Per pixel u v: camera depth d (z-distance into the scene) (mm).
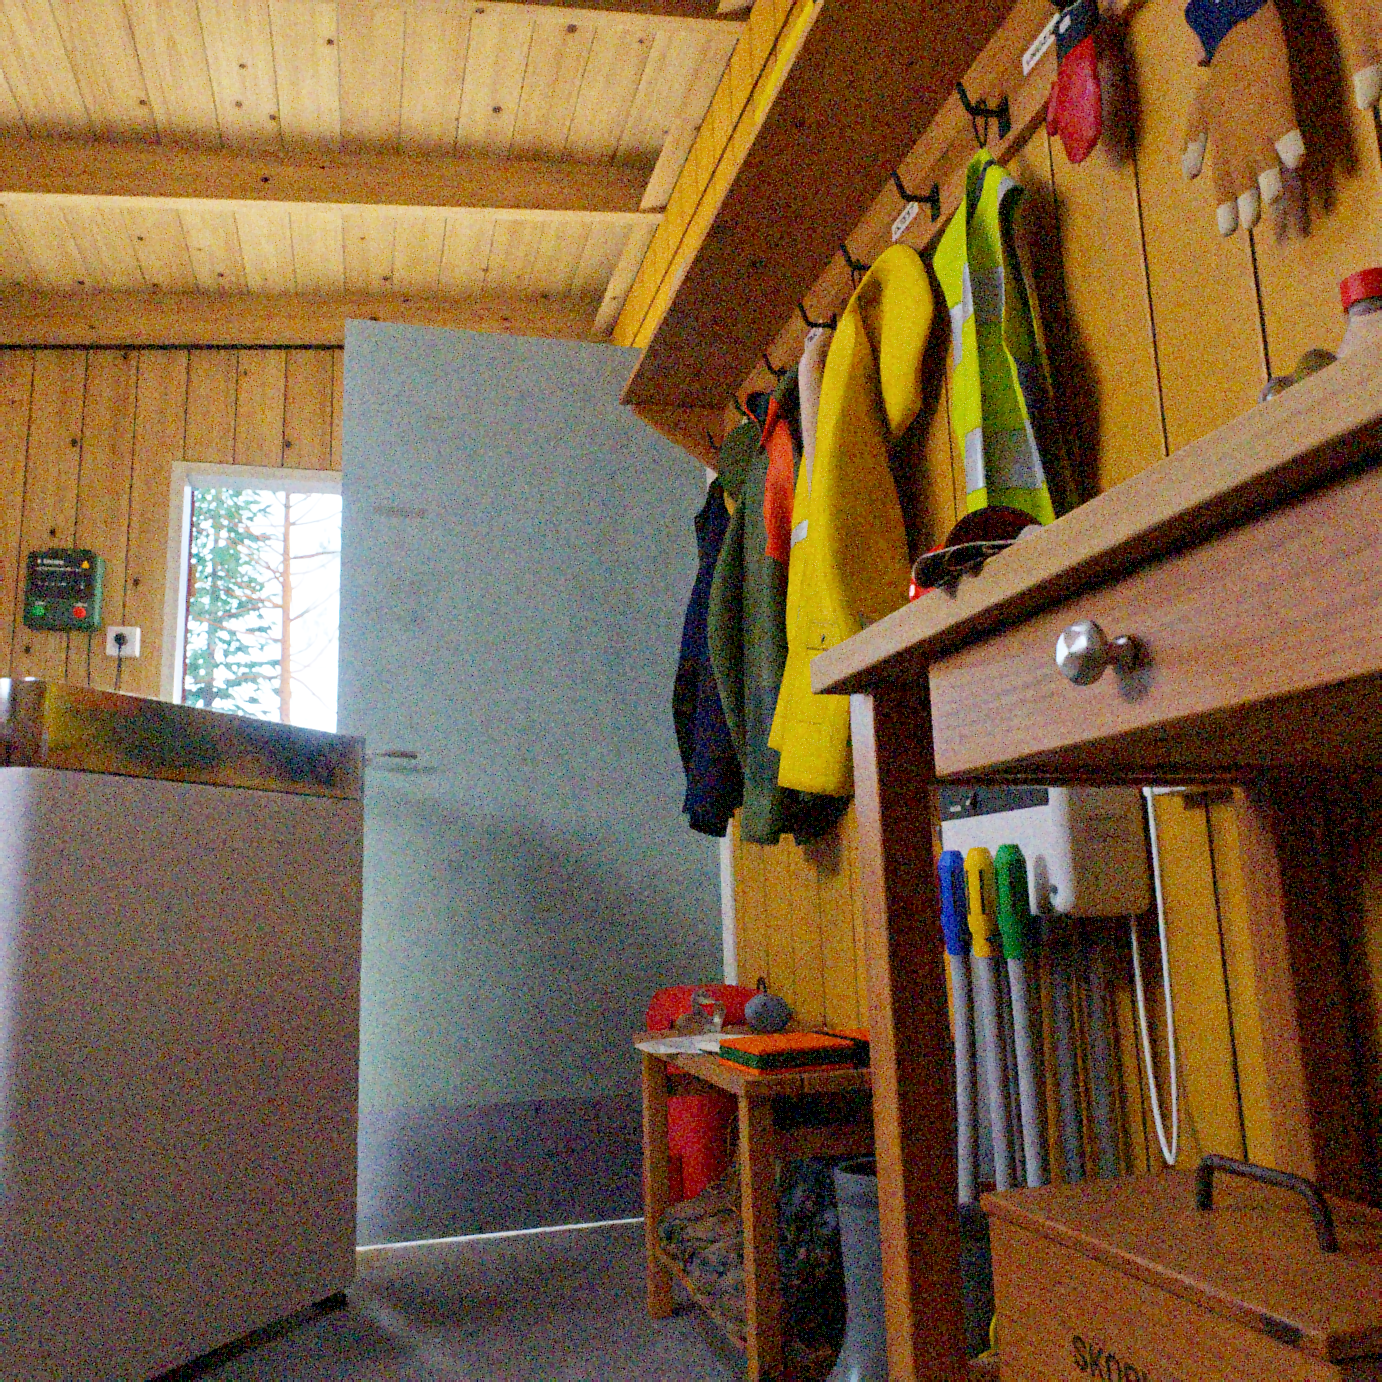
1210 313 1158
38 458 3577
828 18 1501
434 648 2595
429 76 2882
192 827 1821
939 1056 859
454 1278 2159
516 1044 2487
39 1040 1548
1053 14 1403
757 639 2054
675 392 2580
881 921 874
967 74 1604
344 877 2132
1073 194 1389
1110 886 1200
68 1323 1546
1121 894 1202
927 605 758
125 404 3677
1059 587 642
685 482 2833
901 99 1657
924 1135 845
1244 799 1007
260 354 3820
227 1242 1802
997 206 1387
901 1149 839
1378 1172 948
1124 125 1297
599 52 2878
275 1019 1941
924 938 873
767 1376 1416
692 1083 2002
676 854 2657
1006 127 1496
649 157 3325
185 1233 1732
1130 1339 671
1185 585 558
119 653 3471
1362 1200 933
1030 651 687
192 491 3856
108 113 2860
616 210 3317
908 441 1801
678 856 2657
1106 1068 1190
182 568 3661
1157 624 577
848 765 1629
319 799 2092
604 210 3306
